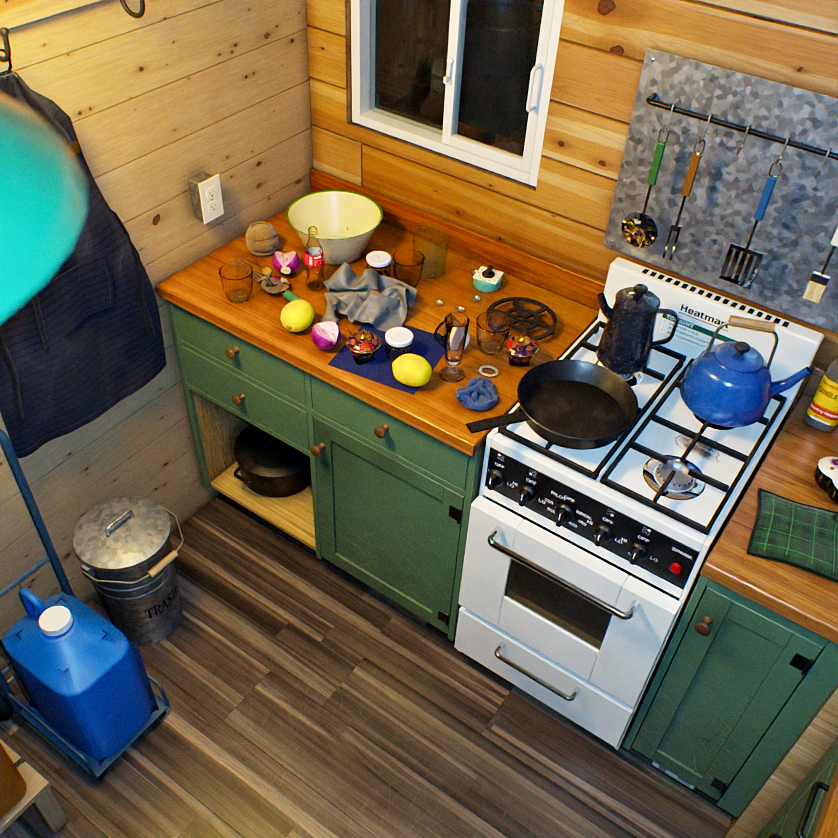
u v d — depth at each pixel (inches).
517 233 88.99
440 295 88.20
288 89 91.51
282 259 88.61
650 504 67.70
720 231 75.41
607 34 71.99
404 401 76.13
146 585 89.36
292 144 95.87
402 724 91.42
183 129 81.78
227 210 91.70
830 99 64.47
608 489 69.19
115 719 83.37
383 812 84.64
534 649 86.24
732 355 72.11
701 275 78.87
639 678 77.25
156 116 78.45
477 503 77.34
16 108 16.38
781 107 66.79
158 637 96.79
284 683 94.30
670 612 69.81
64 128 67.50
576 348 81.50
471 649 92.50
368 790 86.16
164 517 90.00
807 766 70.77
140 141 78.17
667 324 81.42
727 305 77.13
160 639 97.24
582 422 72.75
